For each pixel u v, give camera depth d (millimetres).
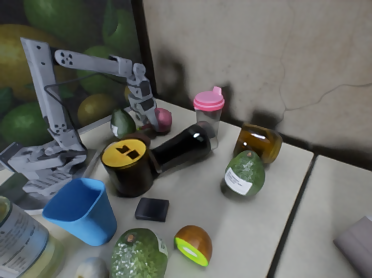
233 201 311
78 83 510
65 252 262
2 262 176
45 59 253
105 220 242
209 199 317
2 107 415
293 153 399
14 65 403
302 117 451
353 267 230
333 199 303
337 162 370
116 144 329
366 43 327
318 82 394
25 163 316
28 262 197
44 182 337
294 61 403
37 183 333
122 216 301
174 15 549
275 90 461
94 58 289
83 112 552
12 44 391
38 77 256
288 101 454
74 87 506
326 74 379
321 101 408
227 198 316
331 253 242
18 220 186
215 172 368
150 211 292
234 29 453
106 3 490
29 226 198
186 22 533
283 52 408
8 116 427
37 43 242
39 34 414
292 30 379
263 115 519
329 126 423
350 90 368
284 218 281
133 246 175
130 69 349
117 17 524
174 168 385
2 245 172
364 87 355
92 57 287
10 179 369
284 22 381
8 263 180
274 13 385
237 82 521
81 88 521
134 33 581
